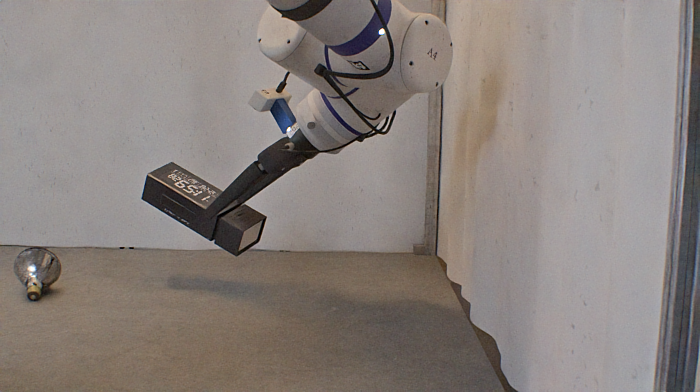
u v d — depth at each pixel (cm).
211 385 120.0
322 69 135.0
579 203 91.3
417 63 127.0
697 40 56.0
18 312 146.7
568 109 98.1
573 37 96.2
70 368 124.0
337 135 150.3
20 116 185.6
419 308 154.3
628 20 76.2
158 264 178.1
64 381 119.4
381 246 191.0
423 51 127.5
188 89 185.2
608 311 79.7
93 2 183.1
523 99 117.2
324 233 191.0
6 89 184.8
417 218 190.4
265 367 126.8
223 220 158.8
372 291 163.5
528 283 116.7
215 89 186.5
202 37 184.3
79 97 185.8
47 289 159.7
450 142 180.0
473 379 123.7
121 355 129.6
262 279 169.6
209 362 128.1
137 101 186.3
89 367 124.7
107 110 186.4
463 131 164.8
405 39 125.8
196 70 185.0
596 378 88.3
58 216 188.8
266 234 191.0
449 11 180.4
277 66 185.4
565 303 94.4
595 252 88.8
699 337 59.0
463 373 125.8
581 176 90.8
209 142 187.6
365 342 137.6
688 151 57.1
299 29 134.1
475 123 154.3
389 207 189.7
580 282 91.5
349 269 177.6
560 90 99.8
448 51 131.0
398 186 189.2
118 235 190.4
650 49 71.1
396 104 148.6
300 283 167.6
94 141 187.2
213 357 130.0
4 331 137.5
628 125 75.3
